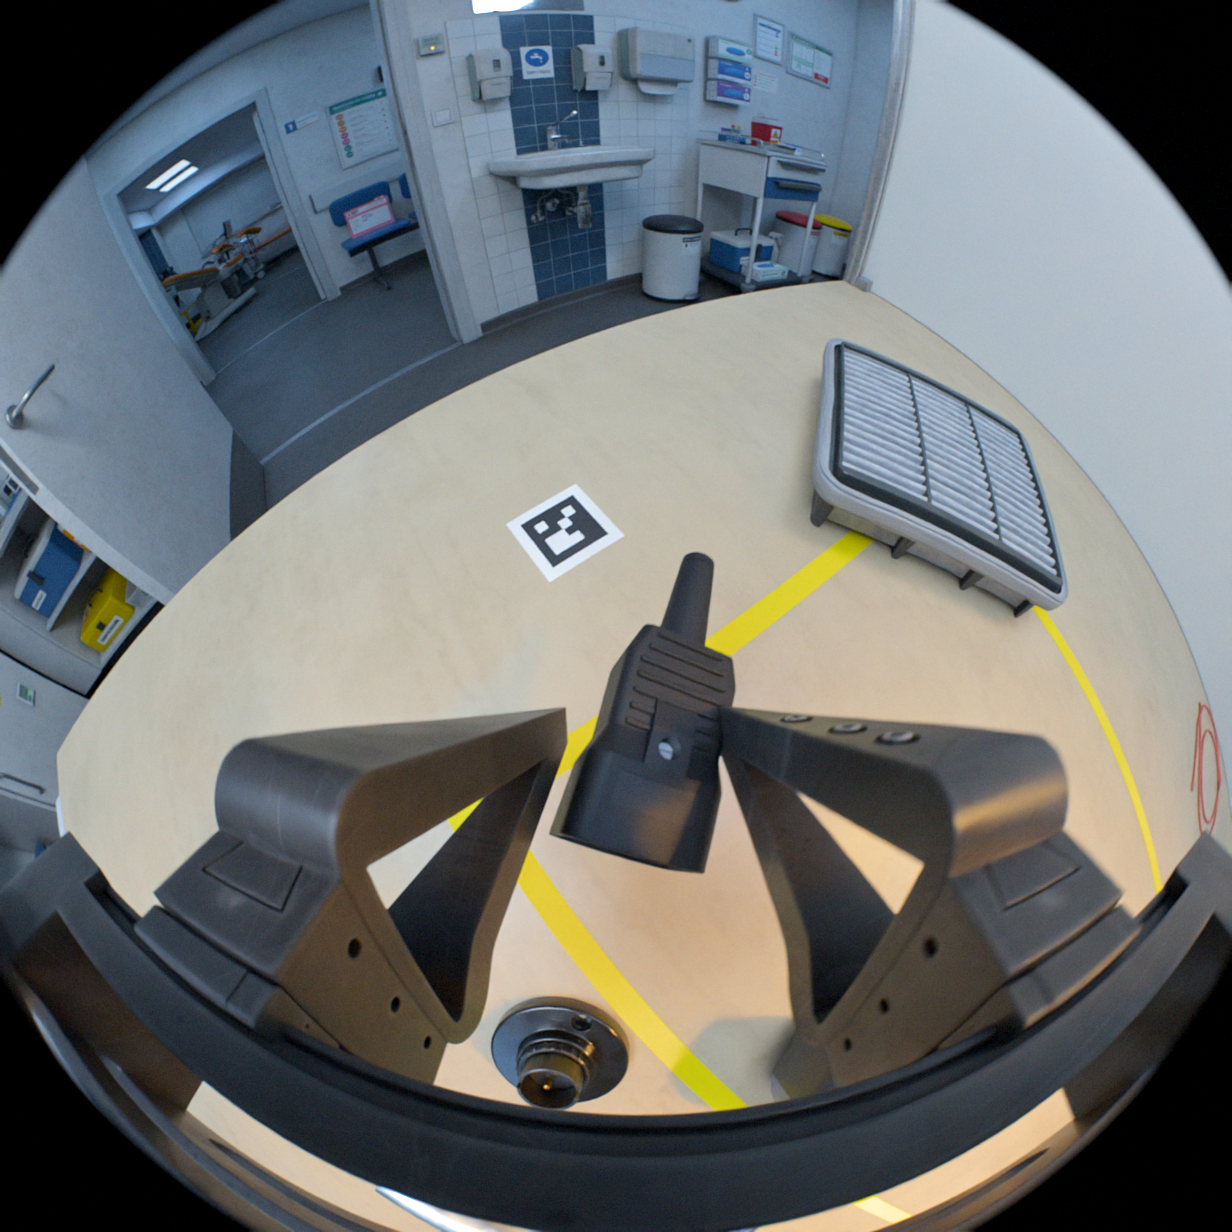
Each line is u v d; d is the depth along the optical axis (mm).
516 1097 120
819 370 317
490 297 1524
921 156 192
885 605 222
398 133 690
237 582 247
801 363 320
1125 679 185
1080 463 286
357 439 1413
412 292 2045
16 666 448
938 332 375
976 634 212
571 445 277
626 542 243
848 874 57
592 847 98
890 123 172
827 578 230
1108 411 211
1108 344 163
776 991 144
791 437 278
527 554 242
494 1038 130
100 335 319
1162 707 166
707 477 262
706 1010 143
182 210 1894
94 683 1020
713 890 168
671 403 293
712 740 97
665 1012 144
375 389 1555
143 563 498
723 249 1613
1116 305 121
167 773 186
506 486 264
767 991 144
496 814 75
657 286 1675
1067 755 172
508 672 214
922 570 231
